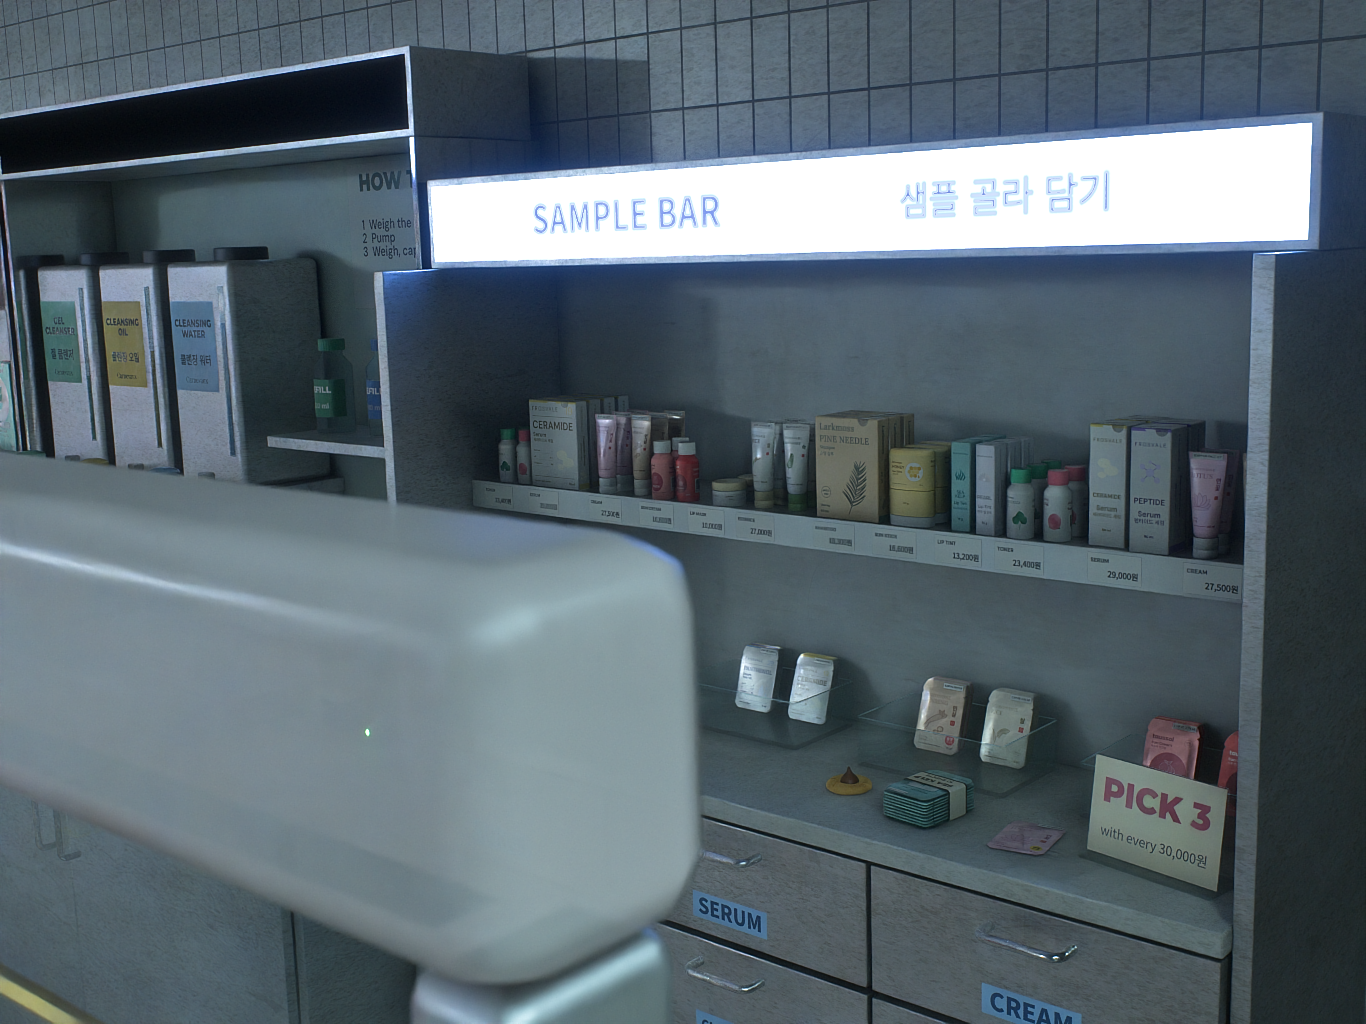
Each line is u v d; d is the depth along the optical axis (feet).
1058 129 5.872
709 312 7.025
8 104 11.036
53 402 9.812
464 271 7.191
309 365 8.798
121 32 9.957
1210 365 5.551
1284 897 4.803
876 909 5.496
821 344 6.647
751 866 5.857
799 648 6.962
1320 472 4.717
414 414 7.045
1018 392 6.066
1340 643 4.986
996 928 5.177
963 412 6.239
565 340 7.648
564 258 6.562
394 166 8.287
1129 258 5.692
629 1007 0.750
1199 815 4.937
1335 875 5.148
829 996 5.696
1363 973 5.467
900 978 5.470
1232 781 5.539
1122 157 4.898
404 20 8.182
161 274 8.881
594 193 6.394
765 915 5.844
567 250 6.541
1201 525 5.103
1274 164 4.596
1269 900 4.708
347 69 7.311
